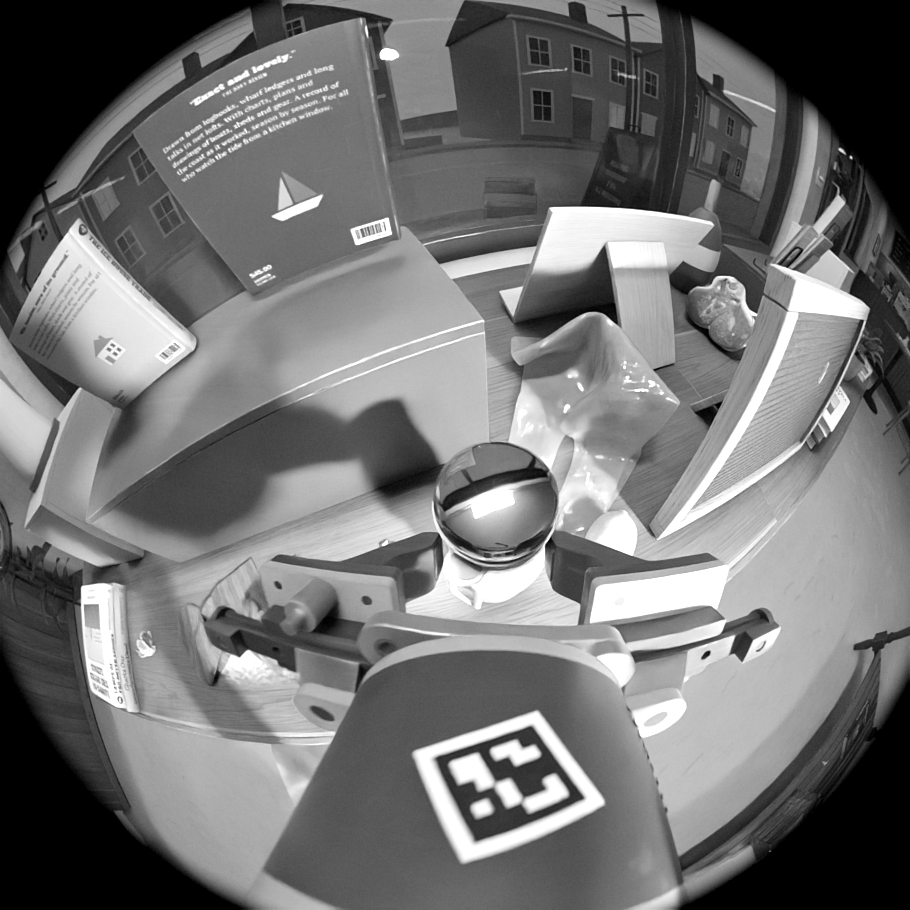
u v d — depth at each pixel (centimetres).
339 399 23.0
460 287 56.3
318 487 32.0
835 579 54.4
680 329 46.9
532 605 29.1
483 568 12.7
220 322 28.7
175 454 19.2
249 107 6.7
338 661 6.3
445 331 21.4
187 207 11.4
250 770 49.8
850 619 40.9
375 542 33.8
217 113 5.5
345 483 33.4
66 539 20.5
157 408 22.9
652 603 6.4
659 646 5.7
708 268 43.8
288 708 24.4
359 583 7.1
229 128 7.4
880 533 49.2
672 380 41.1
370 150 14.9
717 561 6.4
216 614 6.9
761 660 53.2
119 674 19.5
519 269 58.6
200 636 26.6
